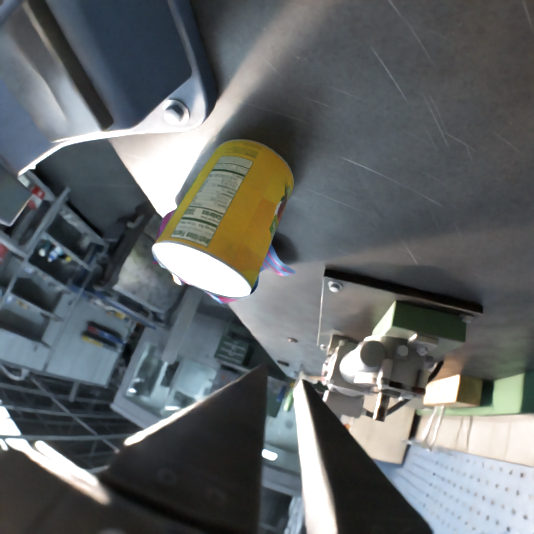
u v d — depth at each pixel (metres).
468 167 0.138
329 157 0.179
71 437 6.051
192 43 0.115
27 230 2.440
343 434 0.099
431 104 0.116
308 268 0.341
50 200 2.369
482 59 0.081
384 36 0.094
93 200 2.445
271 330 0.734
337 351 0.442
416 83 0.109
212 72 0.142
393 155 0.157
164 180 0.267
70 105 0.085
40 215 2.572
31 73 0.069
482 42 0.074
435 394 0.663
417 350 0.293
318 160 0.185
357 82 0.122
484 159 0.128
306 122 0.159
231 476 0.057
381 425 0.981
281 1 0.092
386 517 0.056
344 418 1.291
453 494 0.488
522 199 0.135
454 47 0.083
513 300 0.233
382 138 0.149
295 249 0.311
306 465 0.086
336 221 0.241
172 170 0.248
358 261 0.287
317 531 0.056
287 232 0.285
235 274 0.162
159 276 1.974
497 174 0.131
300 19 0.099
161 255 0.179
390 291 0.299
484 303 0.262
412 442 0.614
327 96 0.137
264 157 0.184
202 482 0.052
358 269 0.302
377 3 0.080
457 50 0.084
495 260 0.197
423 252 0.232
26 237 2.471
